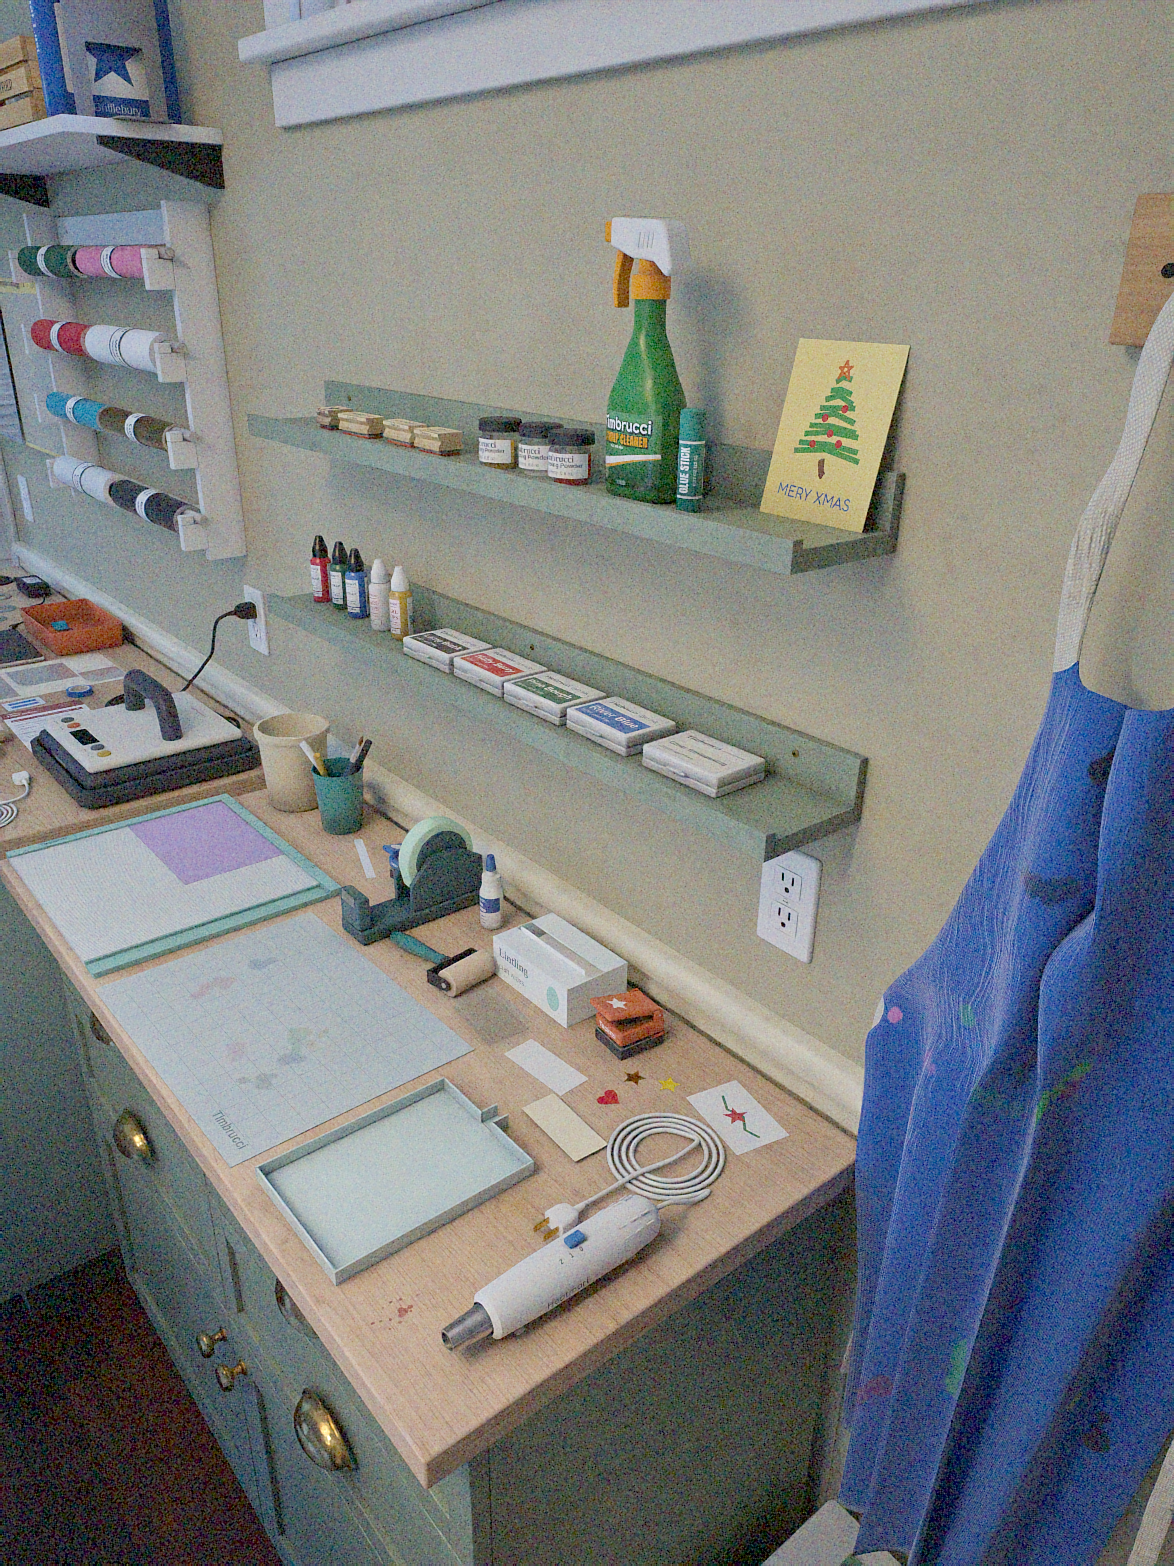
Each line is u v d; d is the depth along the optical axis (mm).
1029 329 767
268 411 1700
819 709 1002
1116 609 770
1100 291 725
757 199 913
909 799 950
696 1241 948
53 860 1522
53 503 2737
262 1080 1126
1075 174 719
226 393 1788
